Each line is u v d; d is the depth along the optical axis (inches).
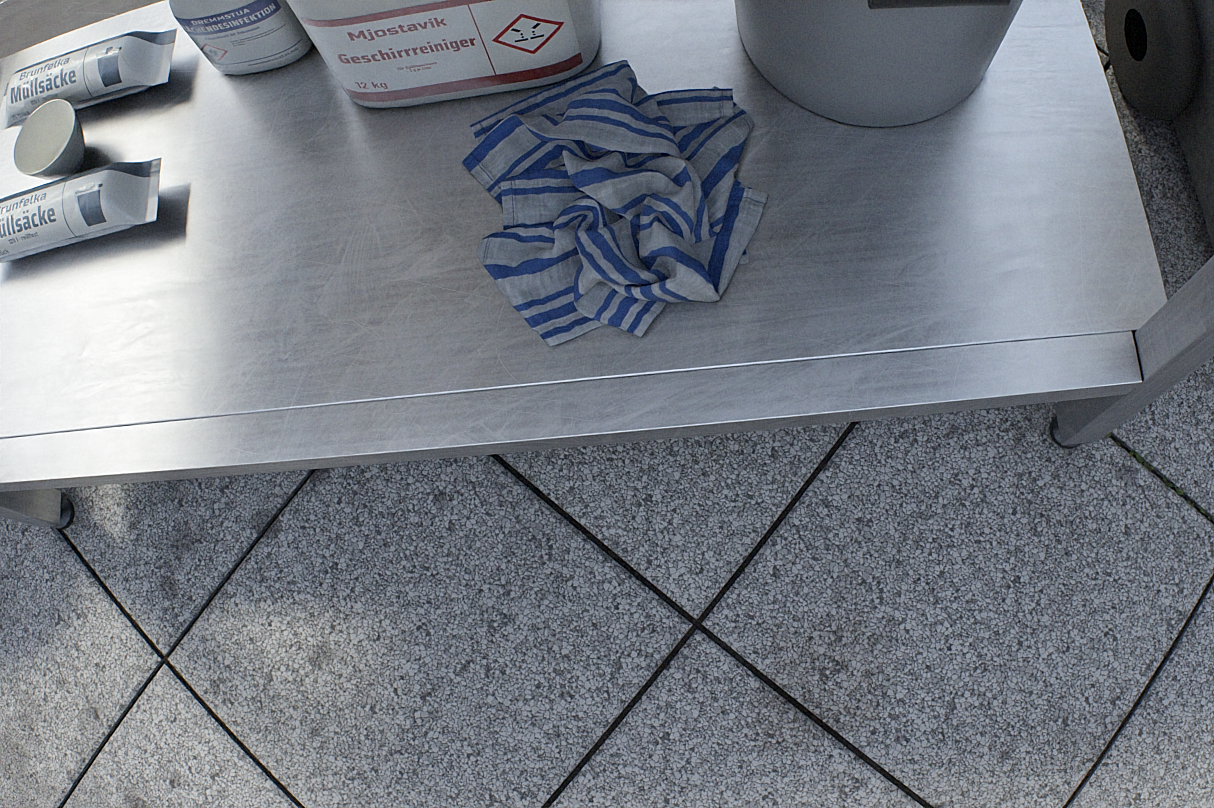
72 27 9.62
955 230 29.68
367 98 31.88
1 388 31.57
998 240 29.47
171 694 37.97
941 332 28.88
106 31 35.48
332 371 30.36
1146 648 34.93
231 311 31.28
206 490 40.18
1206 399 37.17
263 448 29.92
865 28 25.23
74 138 31.77
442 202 31.53
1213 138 35.36
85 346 31.58
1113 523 36.37
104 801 36.91
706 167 30.40
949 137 30.53
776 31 27.91
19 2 8.87
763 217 30.35
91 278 32.28
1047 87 30.73
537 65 30.91
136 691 38.23
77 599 39.45
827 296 29.50
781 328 29.37
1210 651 34.53
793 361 29.10
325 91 33.20
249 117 33.28
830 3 24.67
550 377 29.64
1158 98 36.66
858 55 26.68
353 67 30.00
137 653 38.56
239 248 31.87
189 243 32.16
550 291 30.17
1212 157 35.83
